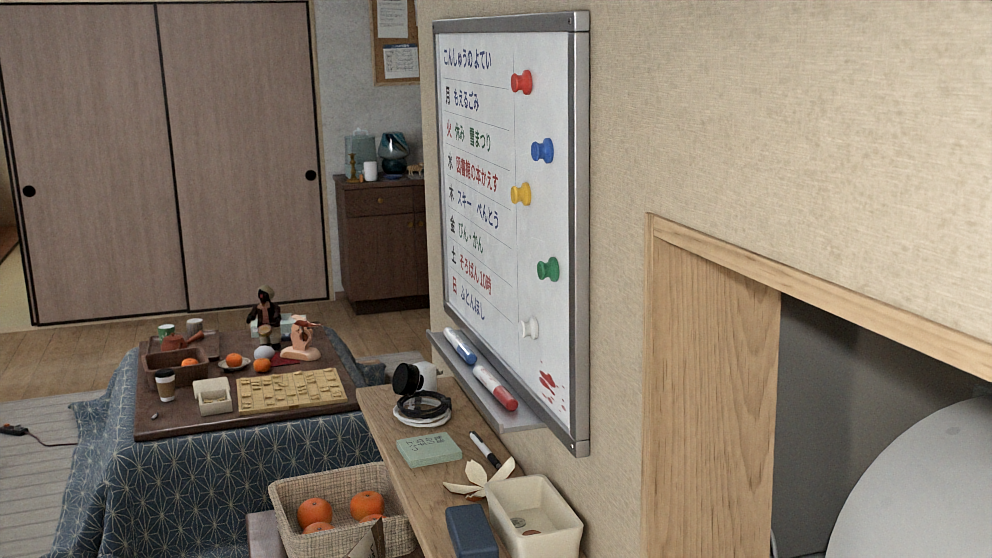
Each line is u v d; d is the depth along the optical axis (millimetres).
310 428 3273
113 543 3027
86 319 5849
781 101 654
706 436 916
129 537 3070
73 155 5623
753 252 703
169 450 3143
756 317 902
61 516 3422
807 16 618
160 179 5785
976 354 500
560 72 1015
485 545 1082
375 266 5762
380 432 1463
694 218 787
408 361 5009
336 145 5979
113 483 3079
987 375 494
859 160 582
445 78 1498
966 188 503
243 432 3231
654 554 930
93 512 3073
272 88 5813
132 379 3745
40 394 4692
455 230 1528
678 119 798
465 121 1407
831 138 606
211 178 5833
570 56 968
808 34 619
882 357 1175
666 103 816
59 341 5503
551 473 1211
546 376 1151
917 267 542
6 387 4799
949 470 950
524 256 1194
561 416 1115
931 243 530
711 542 946
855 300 589
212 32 5650
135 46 5583
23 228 5637
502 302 1307
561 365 1098
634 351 928
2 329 5751
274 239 6021
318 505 1739
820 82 611
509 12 1202
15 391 4742
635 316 918
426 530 1174
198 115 5731
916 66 529
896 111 547
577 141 980
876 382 1181
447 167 1540
